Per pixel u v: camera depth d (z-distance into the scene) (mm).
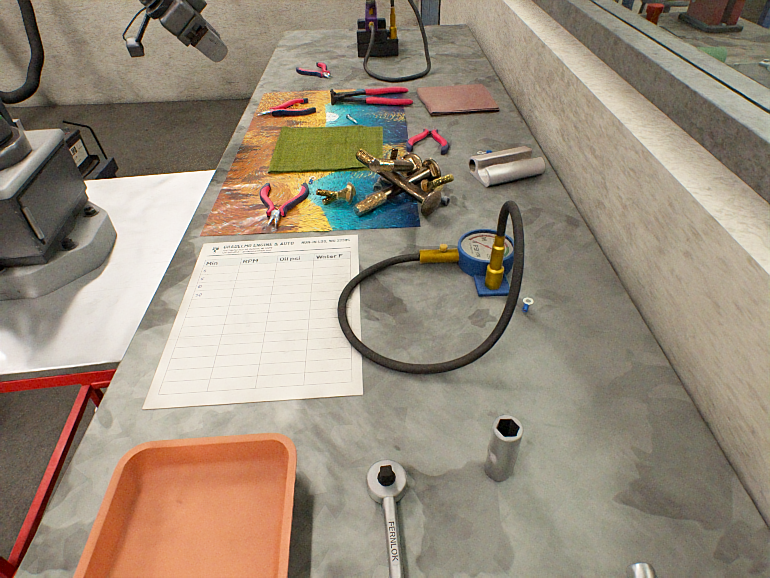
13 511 1336
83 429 1527
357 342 527
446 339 541
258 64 3507
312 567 370
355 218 728
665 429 450
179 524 393
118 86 3580
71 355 661
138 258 822
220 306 591
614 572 362
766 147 453
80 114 3510
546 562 368
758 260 392
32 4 3226
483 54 1320
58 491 421
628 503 400
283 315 576
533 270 627
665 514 392
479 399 480
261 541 381
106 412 481
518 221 477
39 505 1136
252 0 3245
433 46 1389
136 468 415
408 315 572
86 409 1583
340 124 991
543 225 703
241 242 690
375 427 460
